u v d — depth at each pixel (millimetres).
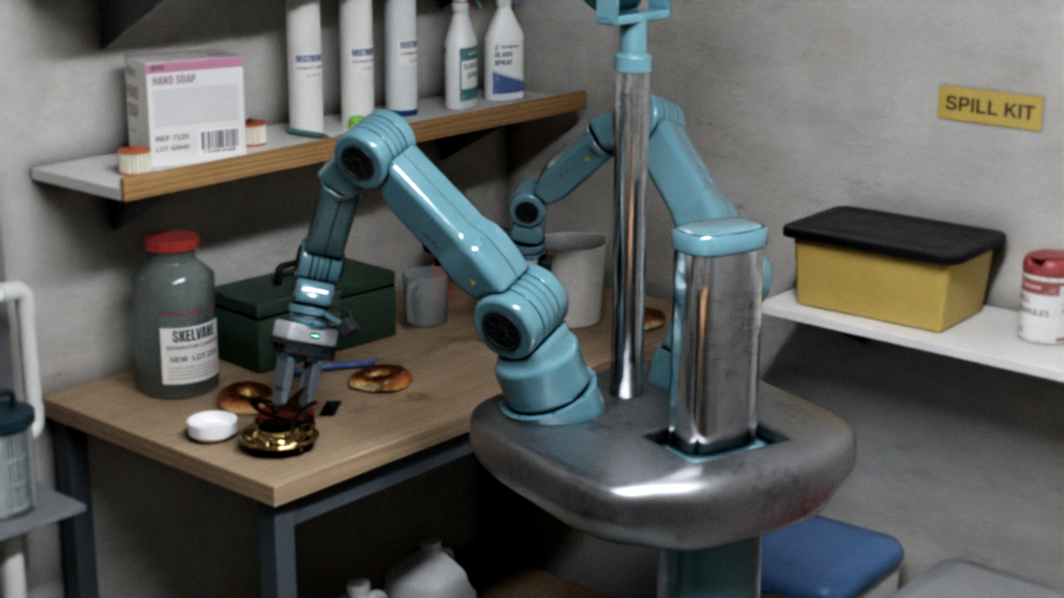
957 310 2954
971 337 2902
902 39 3093
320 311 2672
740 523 2383
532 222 2999
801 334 3371
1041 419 3070
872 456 3322
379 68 3428
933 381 3199
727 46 3343
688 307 2386
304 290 2669
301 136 3123
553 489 2404
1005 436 3124
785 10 3240
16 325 2883
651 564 3756
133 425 2805
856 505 3370
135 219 3033
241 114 2910
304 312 2666
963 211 3085
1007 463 3133
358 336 3218
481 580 3806
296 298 2670
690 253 2359
